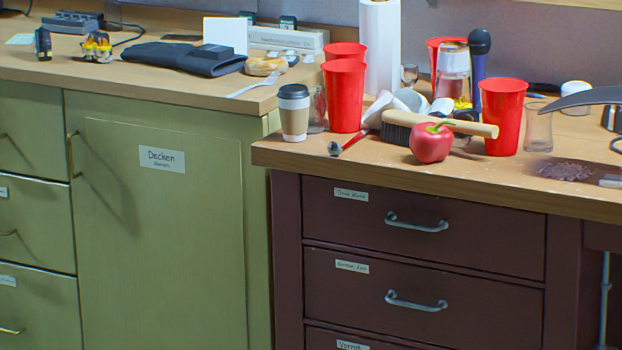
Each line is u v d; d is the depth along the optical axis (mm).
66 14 3717
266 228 3197
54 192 3467
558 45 3230
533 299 2801
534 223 2750
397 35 3157
